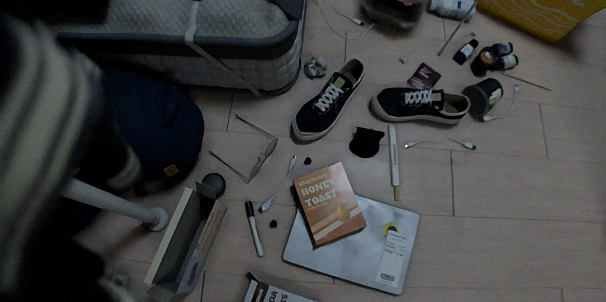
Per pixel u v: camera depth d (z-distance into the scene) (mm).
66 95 147
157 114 708
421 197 898
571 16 948
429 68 1029
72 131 151
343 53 1040
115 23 752
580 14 929
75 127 152
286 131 948
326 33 1063
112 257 814
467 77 1030
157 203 867
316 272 826
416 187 907
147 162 721
